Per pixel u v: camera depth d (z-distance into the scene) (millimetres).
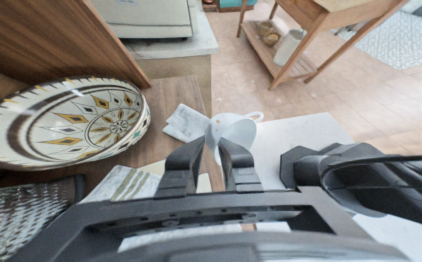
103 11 384
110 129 286
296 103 1529
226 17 2572
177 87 380
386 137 1342
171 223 60
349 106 1535
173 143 288
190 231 206
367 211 220
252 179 65
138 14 399
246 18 2592
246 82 1679
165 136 296
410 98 1607
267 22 1943
